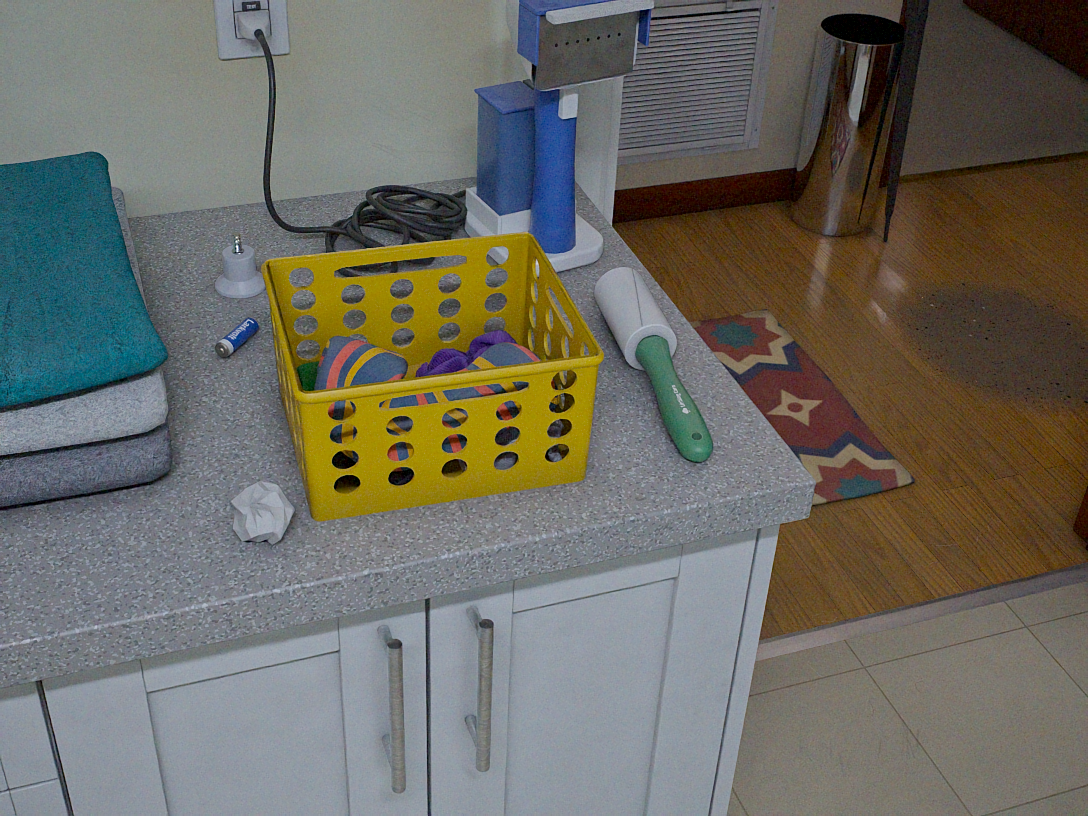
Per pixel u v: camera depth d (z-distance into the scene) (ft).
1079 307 10.311
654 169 10.946
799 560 7.900
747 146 11.107
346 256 3.747
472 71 4.833
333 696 3.733
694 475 3.659
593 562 3.550
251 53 4.513
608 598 3.883
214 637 3.259
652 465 3.686
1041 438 8.954
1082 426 9.081
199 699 3.573
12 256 3.648
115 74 4.421
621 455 3.716
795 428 8.872
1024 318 10.144
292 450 3.672
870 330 9.926
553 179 4.330
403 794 4.022
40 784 3.520
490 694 3.689
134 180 4.641
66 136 4.480
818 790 6.583
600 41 4.025
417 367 3.993
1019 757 6.799
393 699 3.572
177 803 3.763
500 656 3.828
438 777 4.032
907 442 8.857
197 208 4.774
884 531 8.138
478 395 3.623
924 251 10.905
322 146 4.801
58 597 3.193
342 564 3.324
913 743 6.842
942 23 15.062
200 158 4.676
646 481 3.630
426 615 3.691
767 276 10.484
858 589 7.725
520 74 4.901
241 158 4.726
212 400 3.838
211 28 4.442
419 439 3.381
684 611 3.985
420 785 4.025
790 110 11.067
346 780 3.939
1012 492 8.487
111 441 3.442
